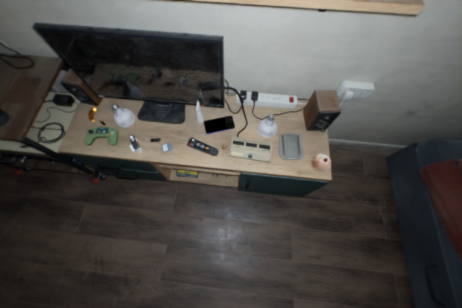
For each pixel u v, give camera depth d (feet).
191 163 3.256
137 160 3.319
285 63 3.129
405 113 3.877
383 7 1.660
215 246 4.354
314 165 3.089
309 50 2.878
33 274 4.189
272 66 3.209
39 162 4.566
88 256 4.304
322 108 2.973
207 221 4.546
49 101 4.081
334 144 5.201
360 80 3.269
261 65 3.215
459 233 3.141
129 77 2.935
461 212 3.199
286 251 4.305
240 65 3.262
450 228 3.234
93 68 2.848
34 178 4.955
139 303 3.985
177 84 2.957
